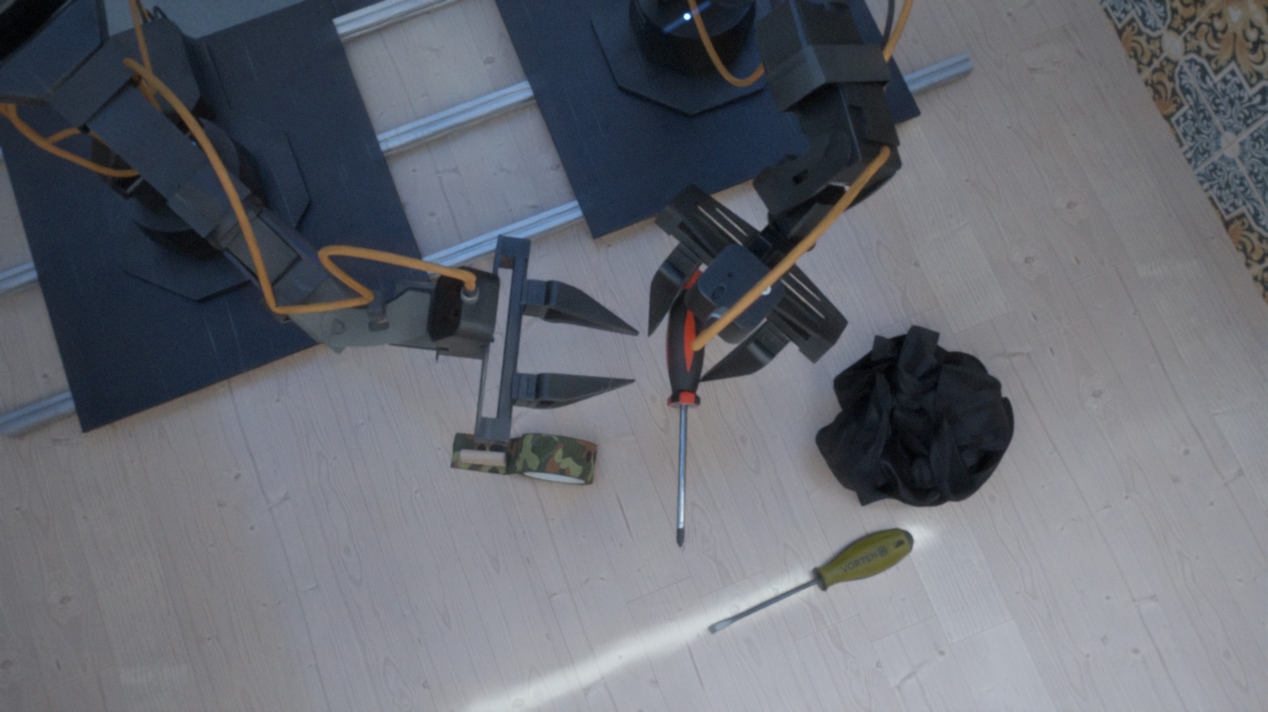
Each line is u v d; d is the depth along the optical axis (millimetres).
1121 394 1115
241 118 1155
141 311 1116
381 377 1125
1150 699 1046
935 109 1189
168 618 1071
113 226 1128
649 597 1072
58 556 1086
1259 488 1091
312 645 1064
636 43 1171
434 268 634
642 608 1070
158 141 733
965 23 1212
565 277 1148
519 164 1178
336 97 1169
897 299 1140
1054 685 1050
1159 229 1155
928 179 1170
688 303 668
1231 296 1137
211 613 1072
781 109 682
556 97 1167
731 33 1105
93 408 1093
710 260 749
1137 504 1089
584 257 1153
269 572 1081
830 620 1066
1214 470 1096
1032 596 1069
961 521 1086
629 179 1145
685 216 734
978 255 1150
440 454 1106
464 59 1207
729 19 1096
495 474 1101
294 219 1128
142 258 1120
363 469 1103
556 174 1175
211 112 1145
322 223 1137
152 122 732
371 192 1144
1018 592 1070
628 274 1148
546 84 1171
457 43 1212
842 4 696
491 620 1068
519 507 1093
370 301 740
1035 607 1067
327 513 1094
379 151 1155
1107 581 1072
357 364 1129
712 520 1089
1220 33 1052
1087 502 1090
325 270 755
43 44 709
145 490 1100
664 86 1159
